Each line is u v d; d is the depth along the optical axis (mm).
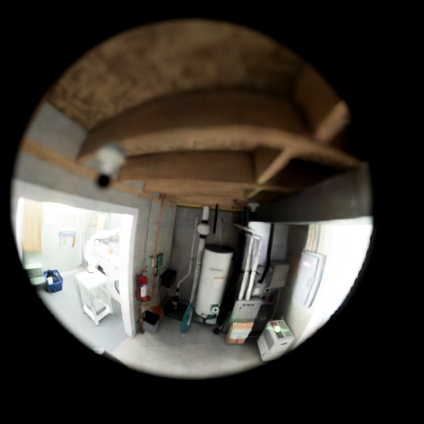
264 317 924
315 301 415
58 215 1285
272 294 1095
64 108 235
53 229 1142
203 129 236
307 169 484
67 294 796
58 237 1232
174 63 183
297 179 496
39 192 235
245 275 1183
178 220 2312
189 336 906
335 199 222
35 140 166
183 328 1003
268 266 1115
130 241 1005
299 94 153
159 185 1173
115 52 108
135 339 662
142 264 1215
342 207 184
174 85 266
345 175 168
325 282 422
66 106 230
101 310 842
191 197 1483
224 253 1440
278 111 201
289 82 151
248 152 607
